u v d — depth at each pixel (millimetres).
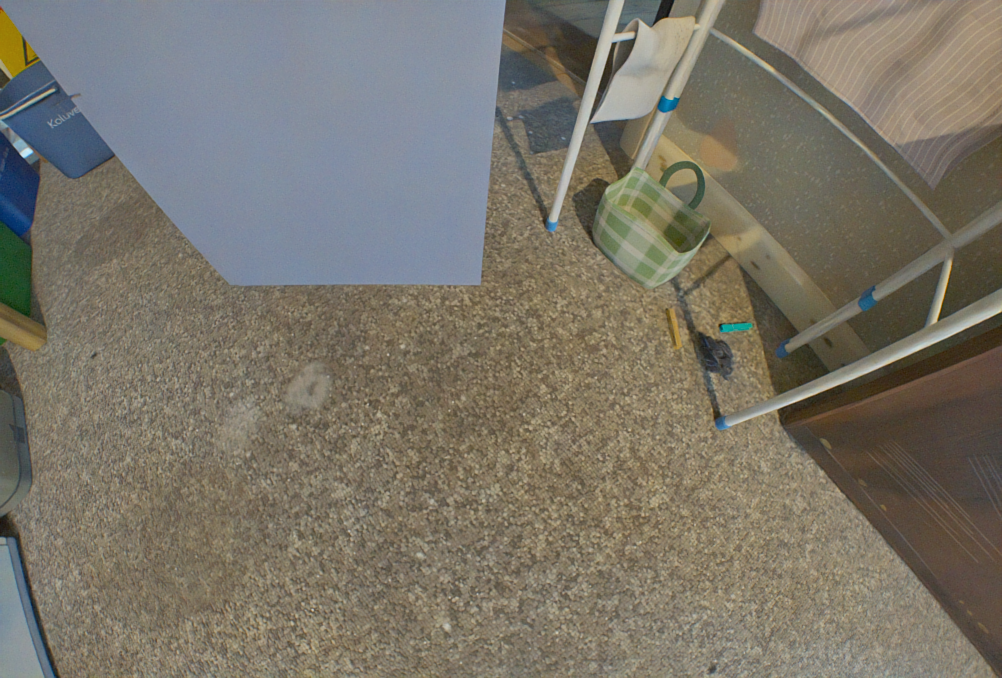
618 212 577
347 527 465
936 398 319
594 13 1183
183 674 343
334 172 393
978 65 205
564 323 620
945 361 301
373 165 390
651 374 596
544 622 435
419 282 618
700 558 480
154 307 565
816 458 539
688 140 675
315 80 288
